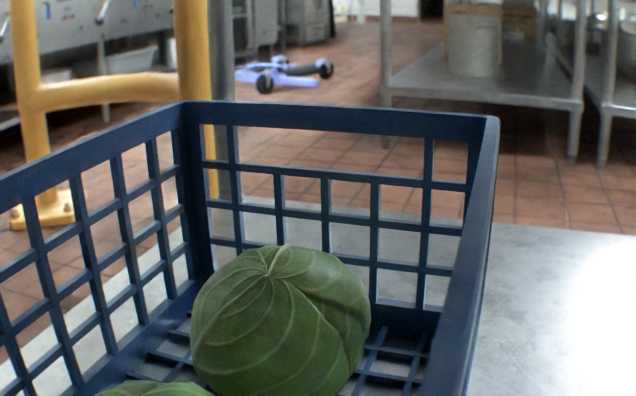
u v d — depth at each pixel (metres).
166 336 0.569
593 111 2.843
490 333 0.568
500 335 0.563
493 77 2.259
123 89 1.452
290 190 1.718
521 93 1.912
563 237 0.783
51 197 1.523
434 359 0.164
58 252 1.315
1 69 2.931
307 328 0.399
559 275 0.677
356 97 3.119
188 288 0.608
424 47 5.879
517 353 0.530
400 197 1.644
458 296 0.198
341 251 0.767
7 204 0.347
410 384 0.486
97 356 0.533
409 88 1.994
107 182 1.830
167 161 2.040
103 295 0.465
